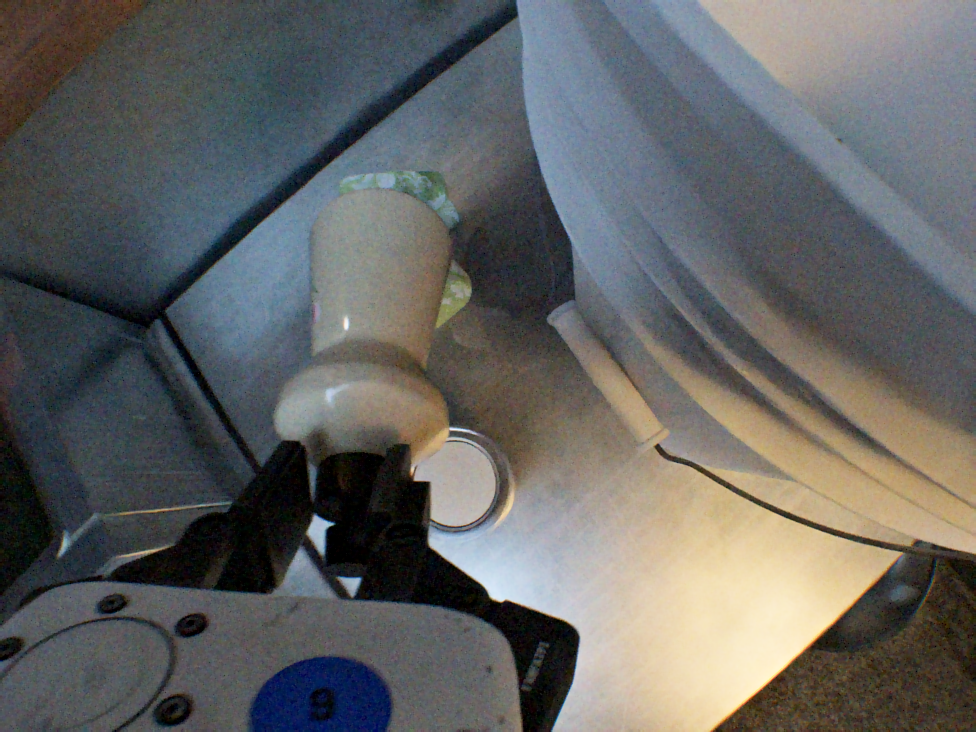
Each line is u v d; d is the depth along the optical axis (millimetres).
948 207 306
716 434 203
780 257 75
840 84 312
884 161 338
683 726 345
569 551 381
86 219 355
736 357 98
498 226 439
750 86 54
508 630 106
